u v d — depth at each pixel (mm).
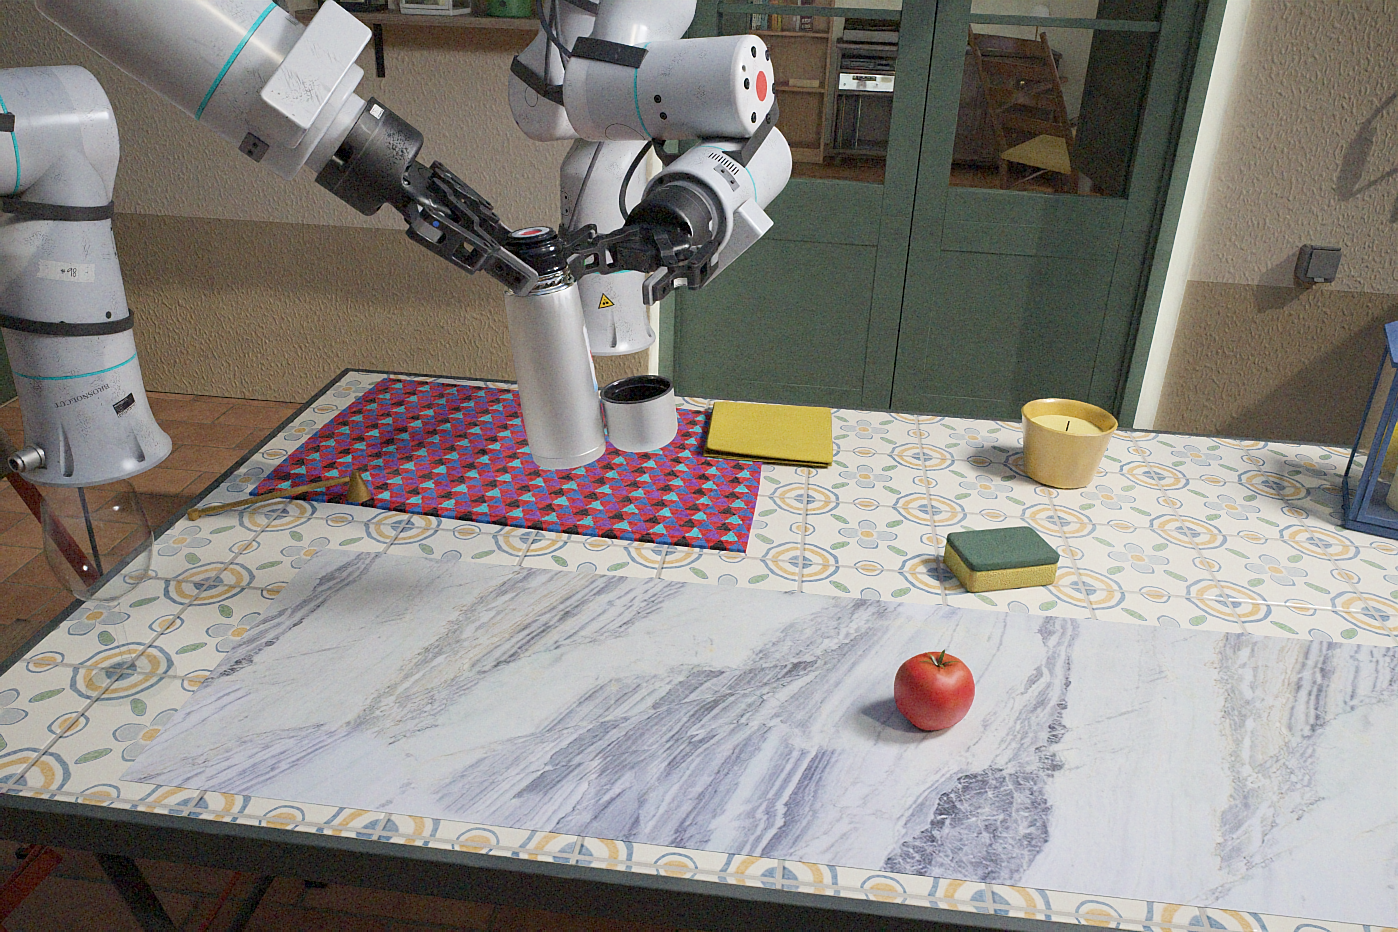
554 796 777
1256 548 1139
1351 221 2681
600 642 948
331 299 3110
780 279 3137
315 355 3192
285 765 796
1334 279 2700
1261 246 2734
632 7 1125
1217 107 2665
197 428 3078
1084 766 823
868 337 3175
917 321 3137
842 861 730
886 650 951
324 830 741
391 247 3020
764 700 883
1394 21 2484
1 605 2253
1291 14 2505
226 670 895
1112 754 836
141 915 913
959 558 1055
